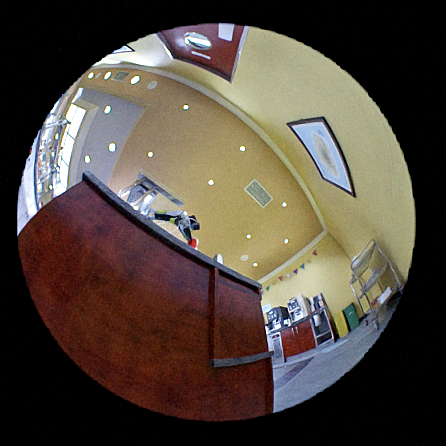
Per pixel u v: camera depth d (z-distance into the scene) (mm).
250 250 3250
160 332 219
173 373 134
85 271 180
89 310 129
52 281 76
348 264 1818
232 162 2157
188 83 1263
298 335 1466
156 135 1837
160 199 2523
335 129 452
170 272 385
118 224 349
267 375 206
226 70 660
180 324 272
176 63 661
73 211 221
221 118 1724
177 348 206
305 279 2734
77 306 107
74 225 208
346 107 189
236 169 2224
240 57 337
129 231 369
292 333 1603
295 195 2447
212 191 2452
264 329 410
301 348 1174
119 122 1800
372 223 595
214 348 245
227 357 233
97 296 170
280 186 2362
